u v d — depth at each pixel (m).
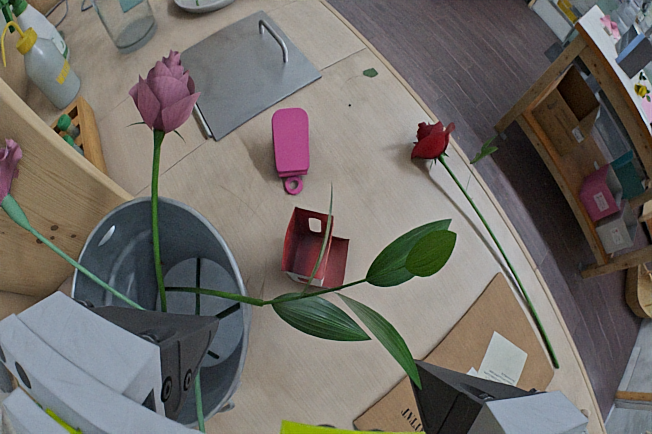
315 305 0.156
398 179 0.381
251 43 0.422
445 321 0.331
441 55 1.700
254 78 0.401
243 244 0.334
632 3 0.942
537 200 1.463
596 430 0.279
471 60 1.734
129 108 0.371
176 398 0.075
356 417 0.287
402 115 0.413
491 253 0.365
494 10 2.038
